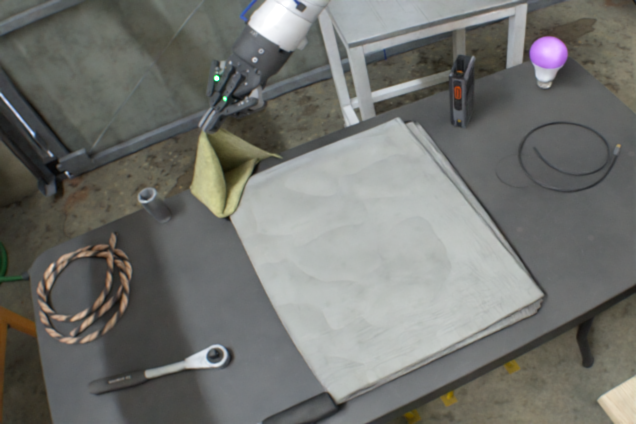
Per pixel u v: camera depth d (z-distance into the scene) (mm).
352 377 644
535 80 998
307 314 695
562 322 713
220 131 787
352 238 769
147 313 718
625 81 2073
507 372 1398
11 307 1487
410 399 652
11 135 1563
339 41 2017
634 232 797
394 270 738
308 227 781
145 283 747
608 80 2076
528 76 1005
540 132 919
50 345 681
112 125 1758
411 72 2109
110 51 1563
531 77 1004
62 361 668
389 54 2137
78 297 730
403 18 1172
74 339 680
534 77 1004
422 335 680
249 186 835
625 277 752
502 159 884
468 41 2224
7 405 1293
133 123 1812
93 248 775
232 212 802
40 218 1700
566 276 755
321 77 2056
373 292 717
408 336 679
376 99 1752
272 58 726
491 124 931
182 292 740
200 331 704
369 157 864
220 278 754
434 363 681
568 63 1028
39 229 1672
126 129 1814
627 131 920
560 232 799
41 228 1674
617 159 882
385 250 757
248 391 655
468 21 1208
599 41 2225
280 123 1953
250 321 714
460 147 900
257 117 1974
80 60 1535
